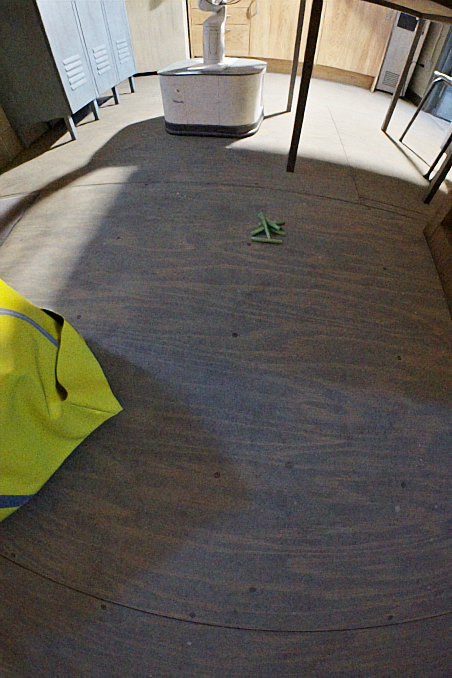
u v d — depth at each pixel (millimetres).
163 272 694
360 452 508
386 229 788
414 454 501
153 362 589
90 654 321
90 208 826
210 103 894
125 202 831
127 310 645
